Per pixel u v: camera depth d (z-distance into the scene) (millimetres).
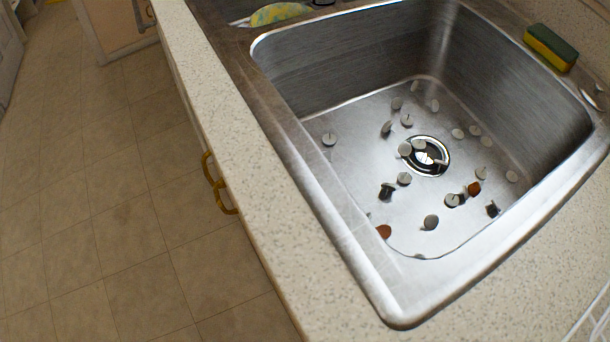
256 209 320
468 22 548
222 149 362
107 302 1135
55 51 2219
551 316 236
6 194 1439
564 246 274
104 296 1149
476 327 243
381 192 544
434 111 632
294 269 286
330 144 597
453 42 605
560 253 271
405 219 514
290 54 527
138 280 1192
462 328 245
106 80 1902
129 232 1312
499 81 539
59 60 2126
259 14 751
